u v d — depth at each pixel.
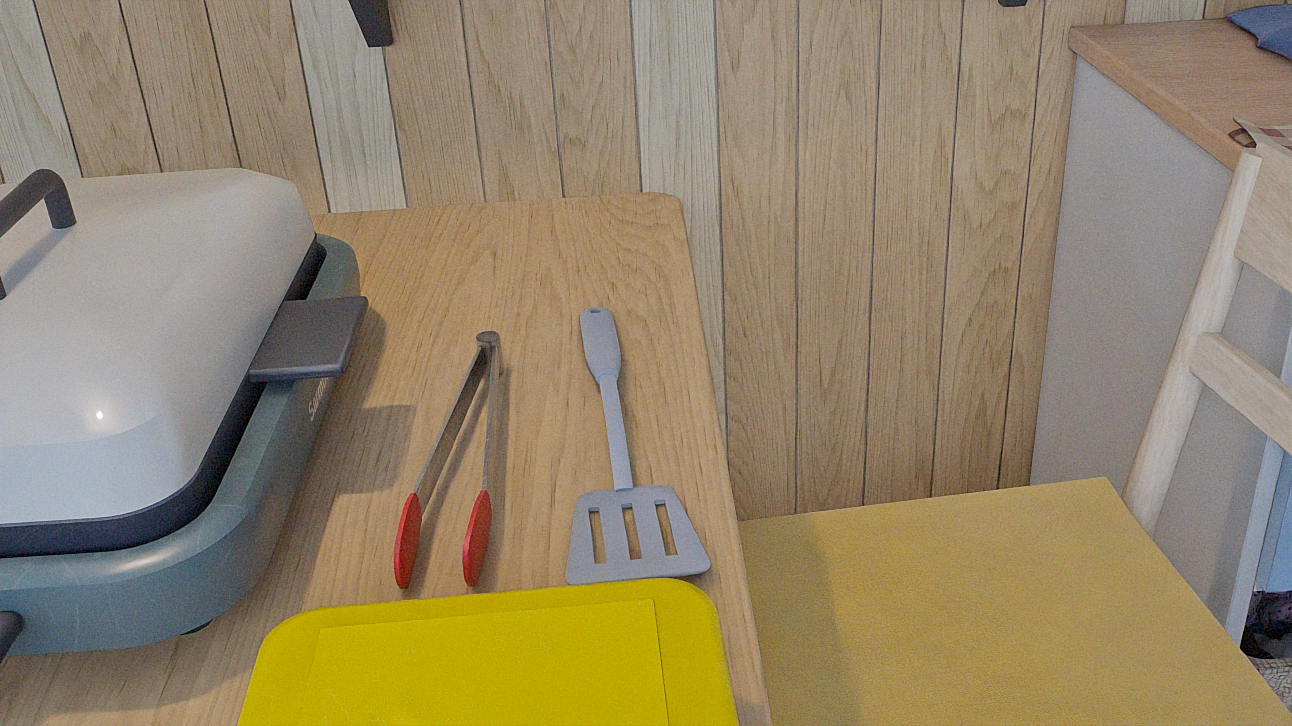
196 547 0.559
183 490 0.572
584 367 0.820
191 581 0.559
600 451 0.729
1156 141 1.172
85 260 0.673
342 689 0.475
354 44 1.330
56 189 0.706
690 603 0.510
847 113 1.388
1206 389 1.103
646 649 0.485
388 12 1.313
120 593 0.545
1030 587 0.897
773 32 1.342
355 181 1.403
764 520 0.986
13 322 0.611
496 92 1.361
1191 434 1.139
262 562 0.603
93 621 0.552
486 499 0.650
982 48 1.359
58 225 0.717
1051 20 1.347
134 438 0.551
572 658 0.483
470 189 1.414
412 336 0.873
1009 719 0.785
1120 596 0.882
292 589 0.630
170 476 0.564
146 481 0.556
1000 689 0.809
